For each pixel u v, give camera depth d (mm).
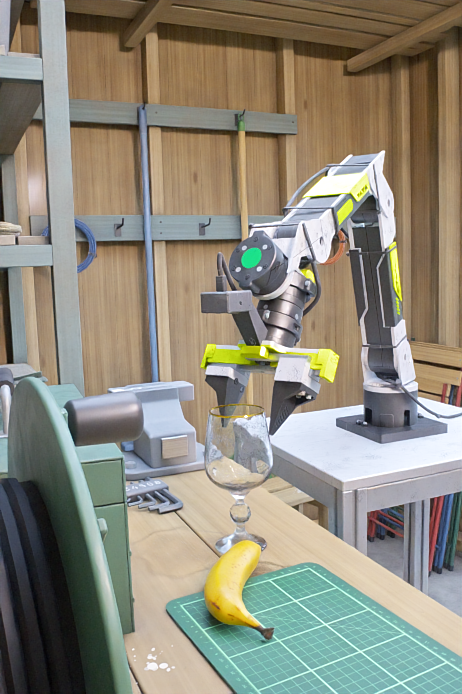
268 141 2571
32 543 259
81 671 243
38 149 2214
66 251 1206
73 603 247
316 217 829
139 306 2421
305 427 1170
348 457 979
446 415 1223
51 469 262
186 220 2369
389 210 997
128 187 2358
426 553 1403
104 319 2371
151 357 2323
